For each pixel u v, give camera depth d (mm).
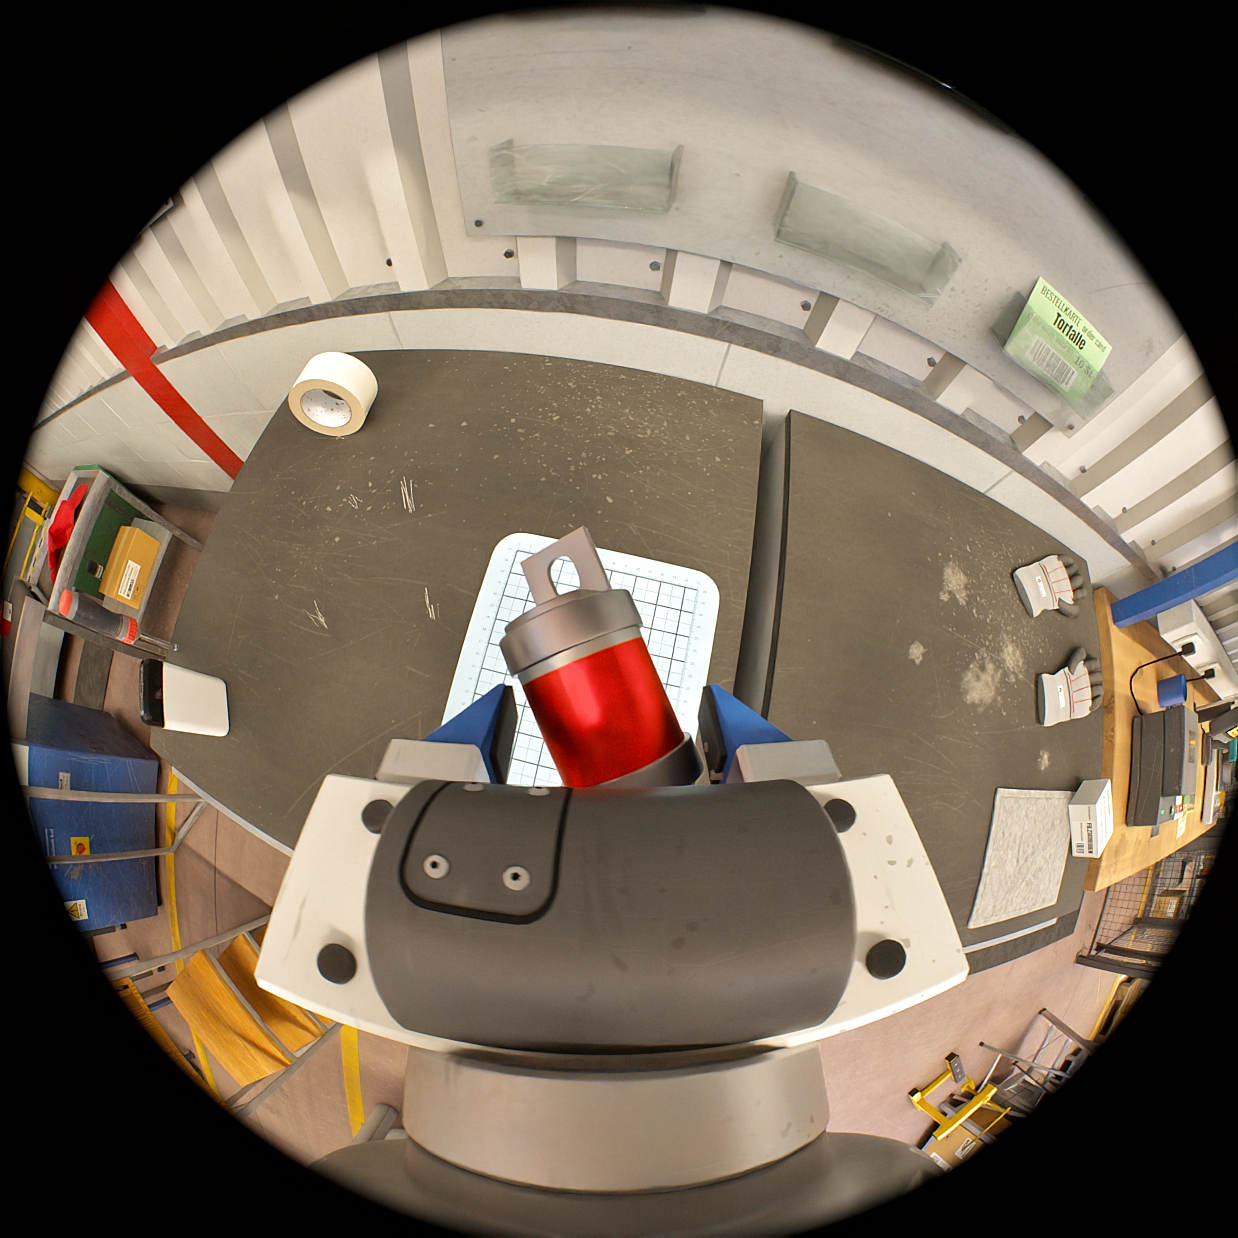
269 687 379
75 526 518
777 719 416
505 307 456
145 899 743
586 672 101
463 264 414
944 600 471
